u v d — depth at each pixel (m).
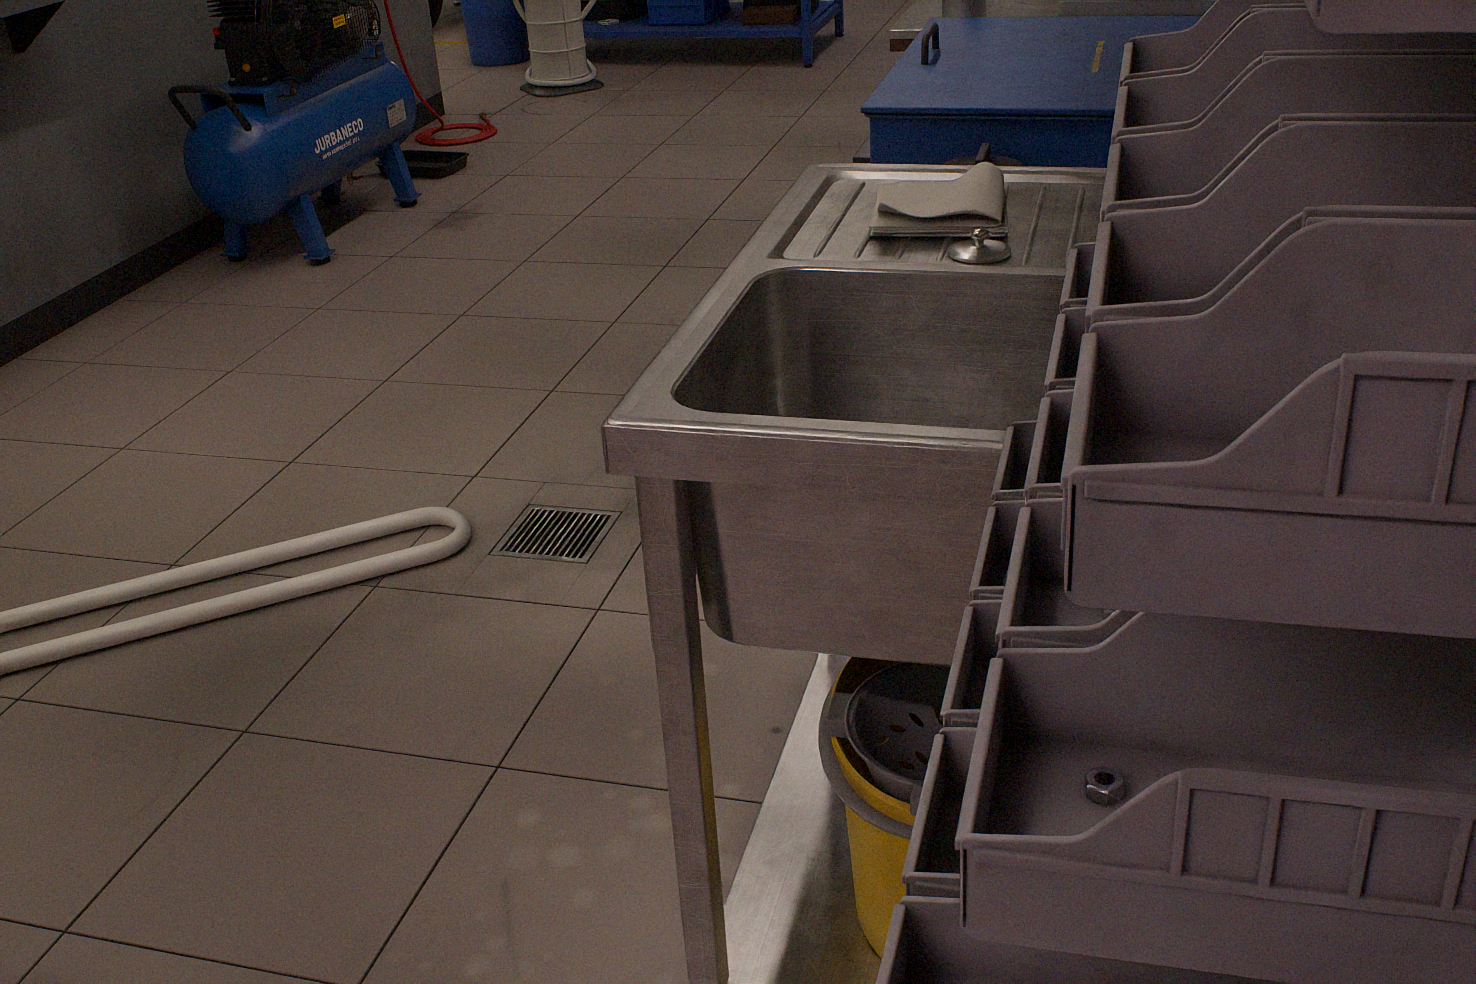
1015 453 0.959
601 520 2.899
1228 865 0.400
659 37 6.650
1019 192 1.717
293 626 2.573
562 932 1.873
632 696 2.327
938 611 1.241
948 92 2.030
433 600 2.625
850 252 1.557
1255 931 0.408
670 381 1.259
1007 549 0.867
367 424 3.331
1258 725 0.489
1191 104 0.718
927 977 0.581
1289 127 0.501
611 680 2.370
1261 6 0.699
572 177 5.115
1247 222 0.520
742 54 6.890
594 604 2.581
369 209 4.908
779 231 1.615
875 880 1.474
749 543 1.256
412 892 1.954
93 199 4.090
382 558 2.698
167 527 2.936
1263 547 0.351
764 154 5.240
